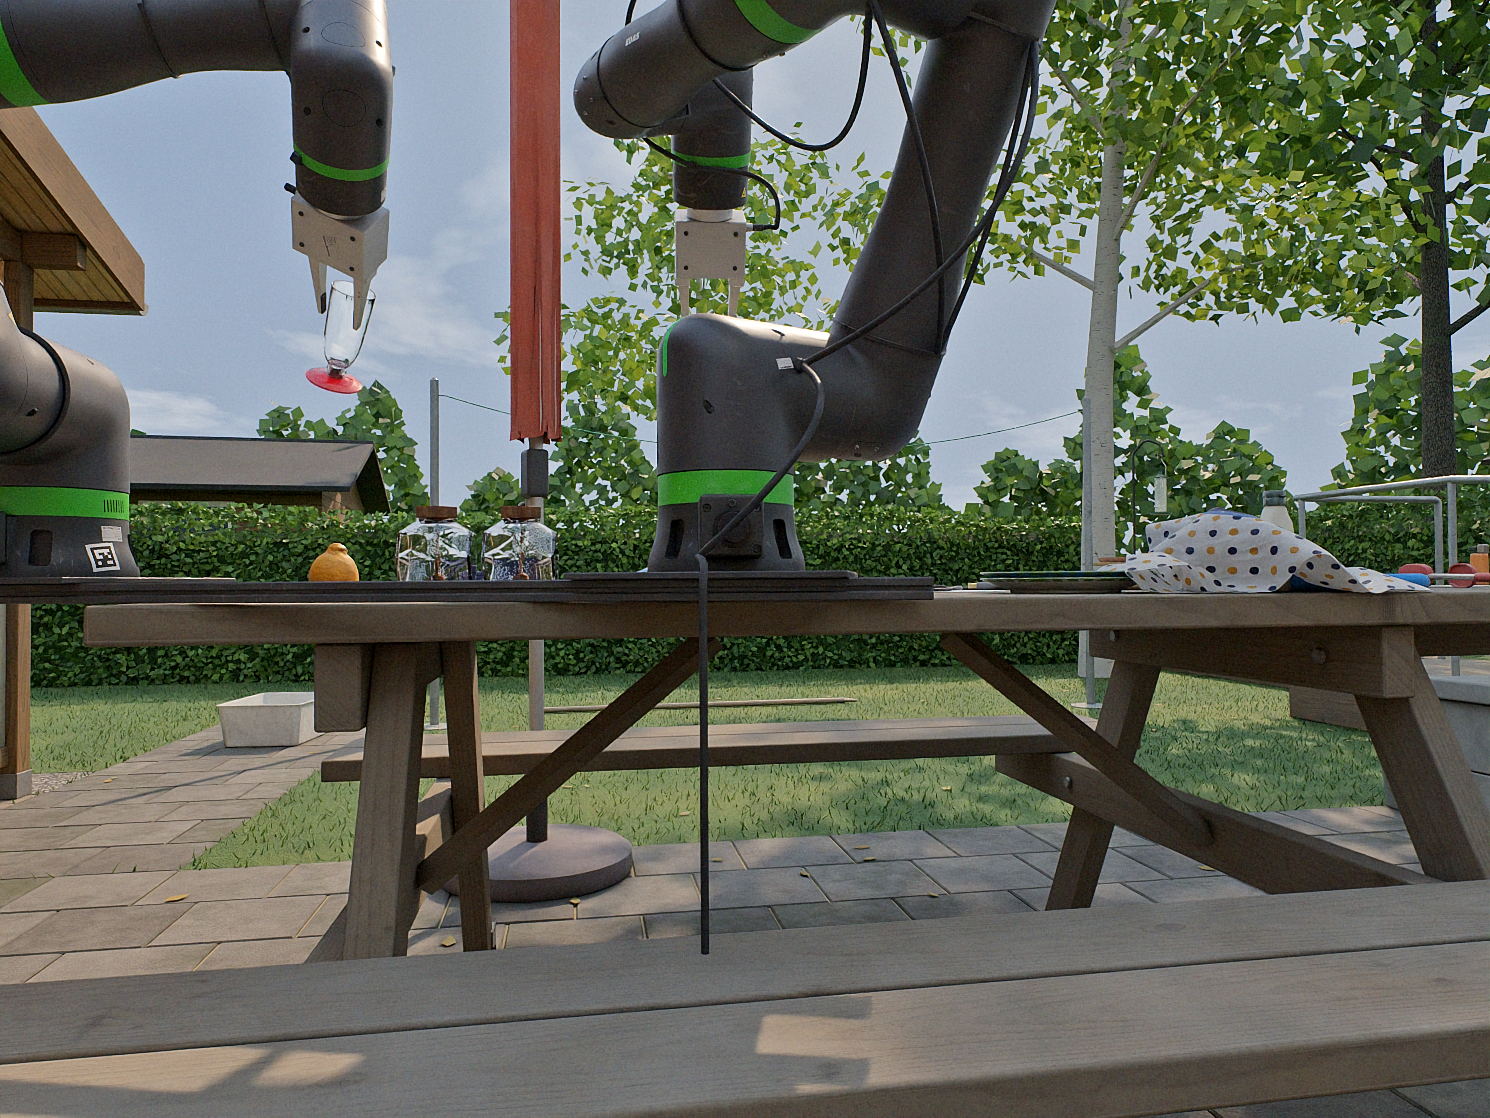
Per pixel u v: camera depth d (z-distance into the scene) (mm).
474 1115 586
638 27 1043
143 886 2494
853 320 1003
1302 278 7721
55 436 981
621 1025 704
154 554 7661
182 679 7676
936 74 918
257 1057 660
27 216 3543
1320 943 852
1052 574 1218
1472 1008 721
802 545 8572
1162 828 1641
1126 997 745
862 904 2318
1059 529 8904
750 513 867
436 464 5265
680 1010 728
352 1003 744
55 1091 617
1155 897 2352
